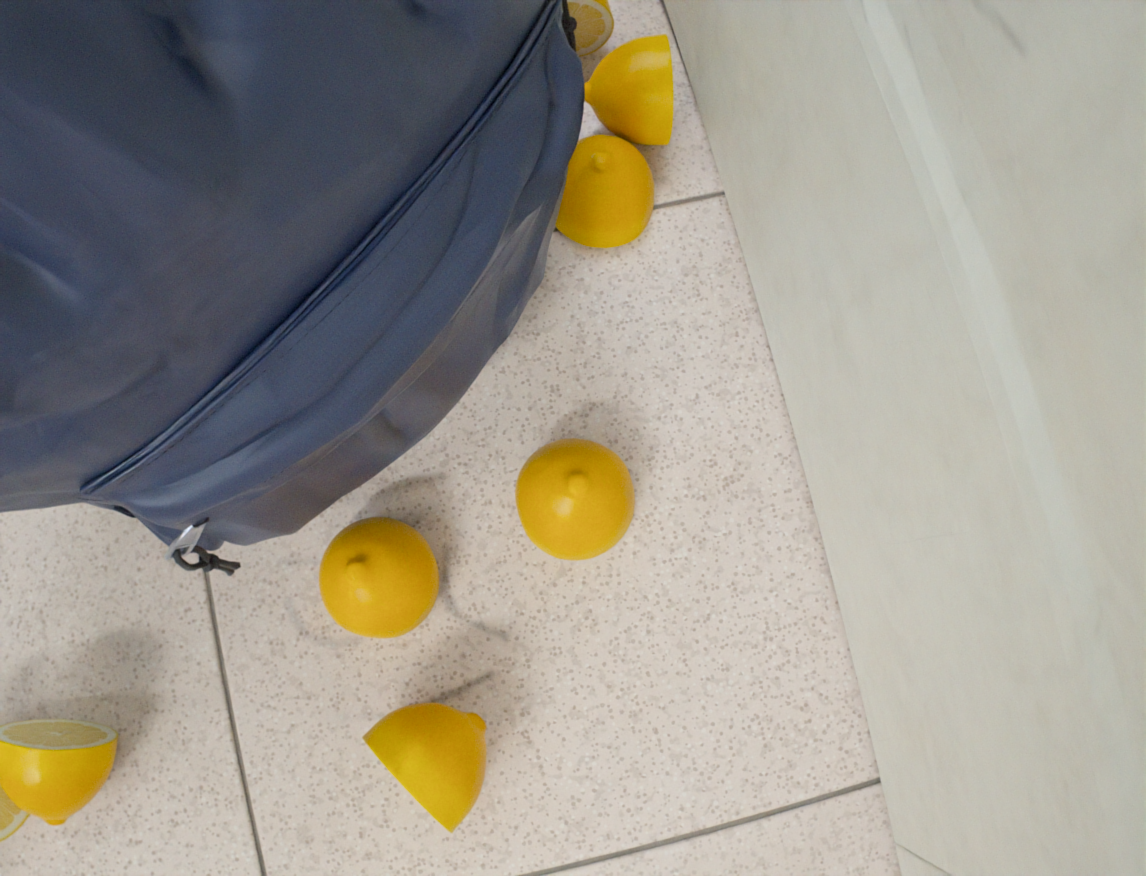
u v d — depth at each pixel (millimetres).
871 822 423
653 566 456
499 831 426
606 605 452
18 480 235
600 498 424
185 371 246
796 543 458
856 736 434
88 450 240
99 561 460
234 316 240
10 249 185
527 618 451
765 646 446
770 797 427
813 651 445
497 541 461
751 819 427
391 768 375
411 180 268
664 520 462
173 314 220
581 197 471
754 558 456
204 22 188
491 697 442
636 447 471
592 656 446
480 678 444
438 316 288
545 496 424
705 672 443
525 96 294
